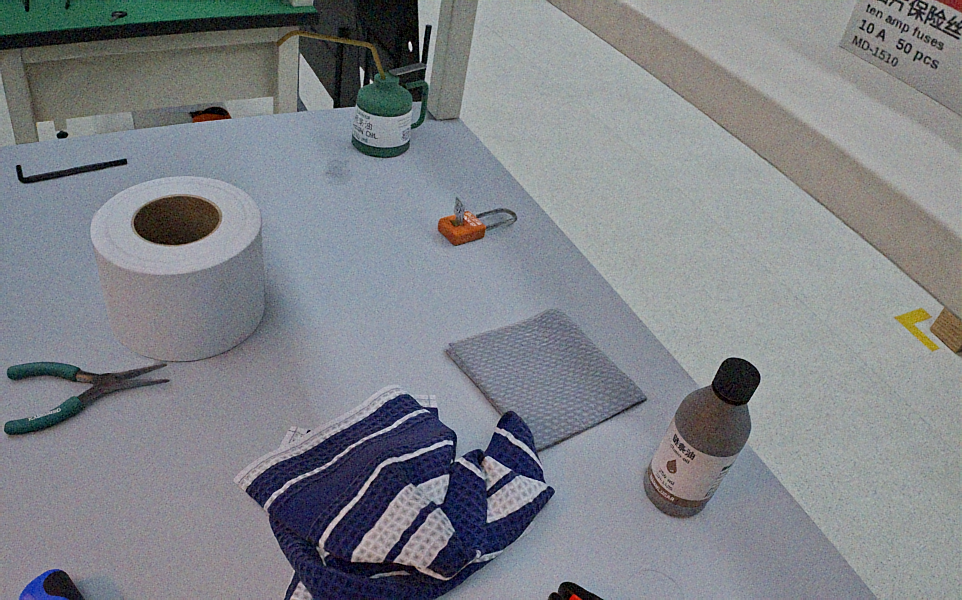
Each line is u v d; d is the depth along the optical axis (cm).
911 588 149.1
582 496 62.1
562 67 339.8
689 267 230.0
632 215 248.1
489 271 83.8
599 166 270.7
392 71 95.9
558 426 66.9
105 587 49.0
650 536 59.9
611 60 357.6
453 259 84.5
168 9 125.6
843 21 34.8
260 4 132.5
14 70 117.0
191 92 139.2
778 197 276.3
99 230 62.5
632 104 319.7
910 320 227.9
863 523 161.6
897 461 178.4
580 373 72.5
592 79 334.3
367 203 90.5
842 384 198.4
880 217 21.4
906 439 185.1
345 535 51.8
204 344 66.1
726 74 25.9
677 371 75.8
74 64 125.1
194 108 221.8
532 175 257.9
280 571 52.6
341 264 80.8
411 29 161.9
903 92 27.8
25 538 50.5
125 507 54.2
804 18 33.6
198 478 57.5
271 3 133.5
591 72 340.8
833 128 23.2
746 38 29.0
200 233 70.9
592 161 272.8
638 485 63.8
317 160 96.4
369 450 59.1
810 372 200.3
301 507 54.2
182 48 132.7
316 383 67.3
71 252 75.5
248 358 68.2
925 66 27.8
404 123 97.6
